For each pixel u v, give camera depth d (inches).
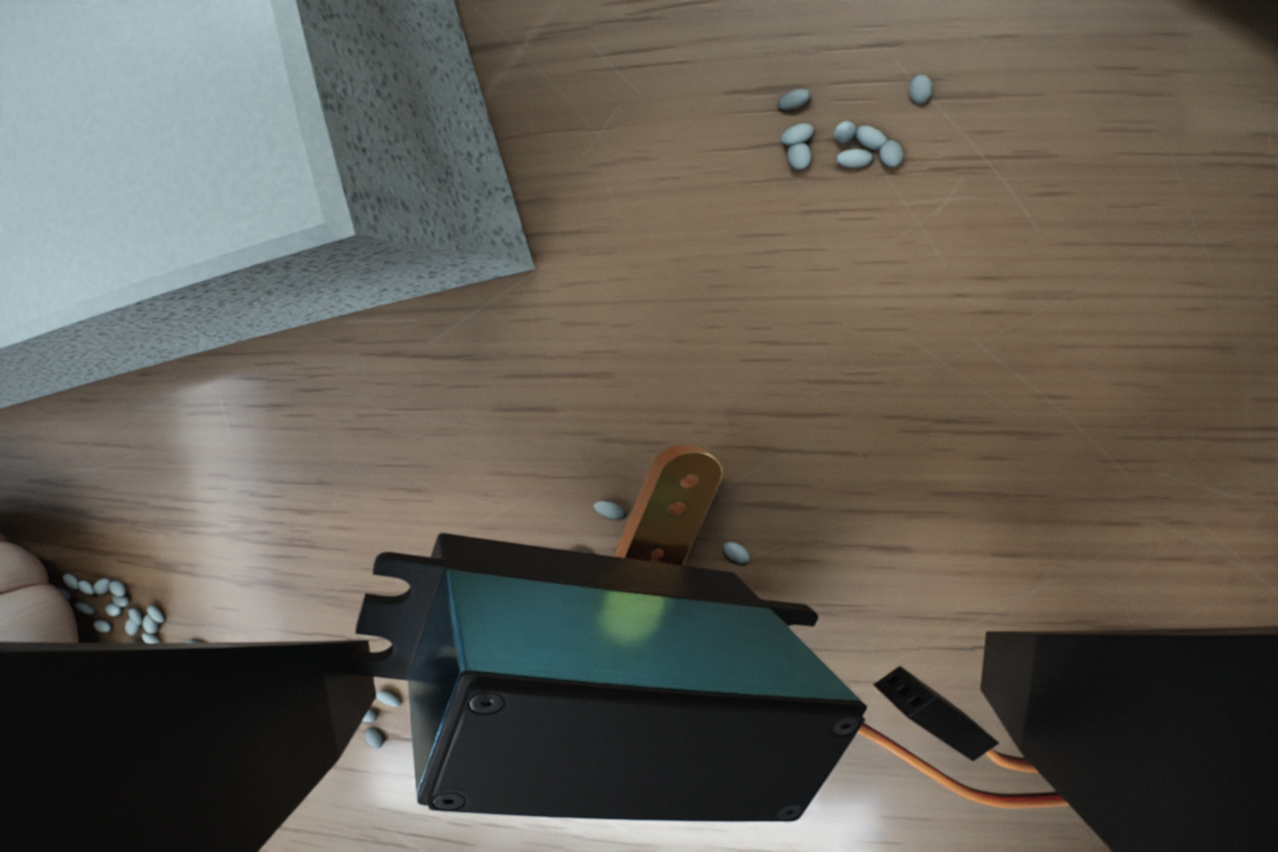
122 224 3.43
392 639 3.86
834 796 5.13
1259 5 3.67
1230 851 2.15
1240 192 3.92
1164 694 2.56
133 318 3.95
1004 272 4.35
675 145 4.67
